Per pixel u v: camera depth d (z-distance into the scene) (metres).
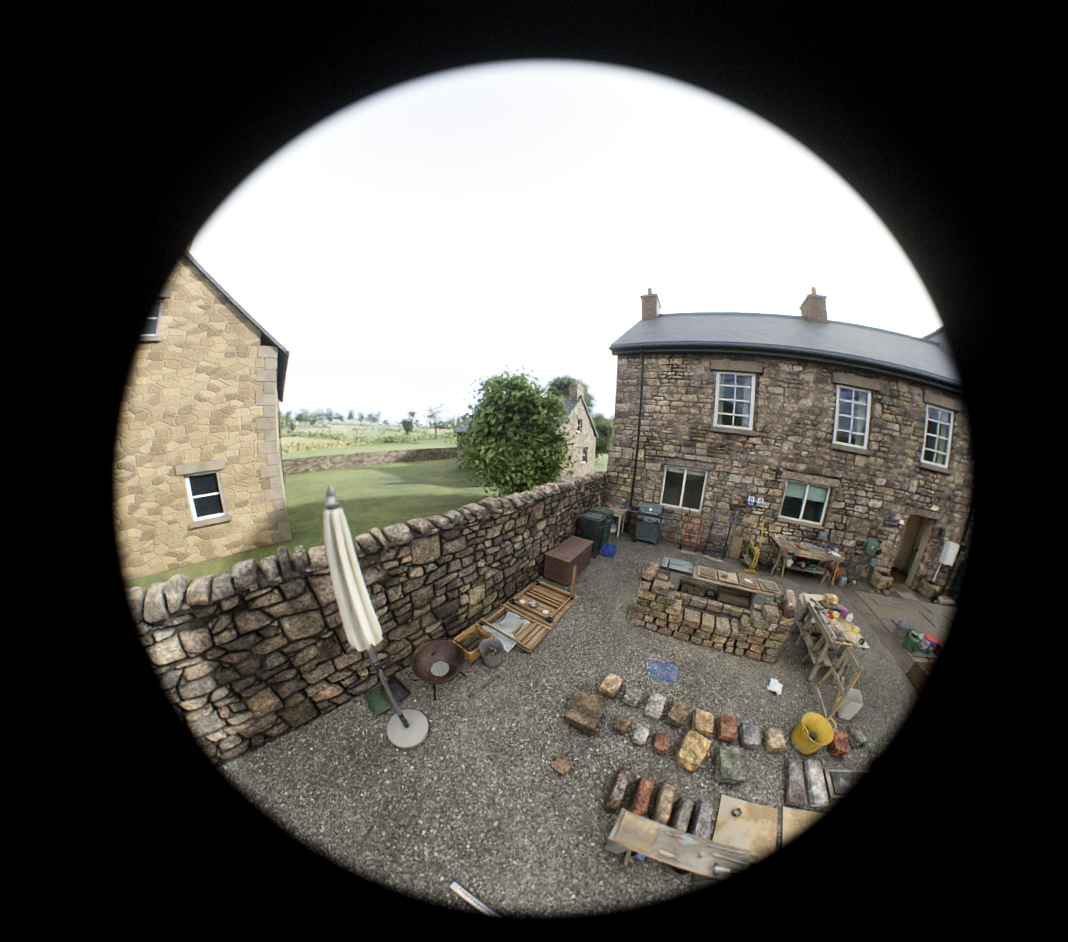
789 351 3.739
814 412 3.871
